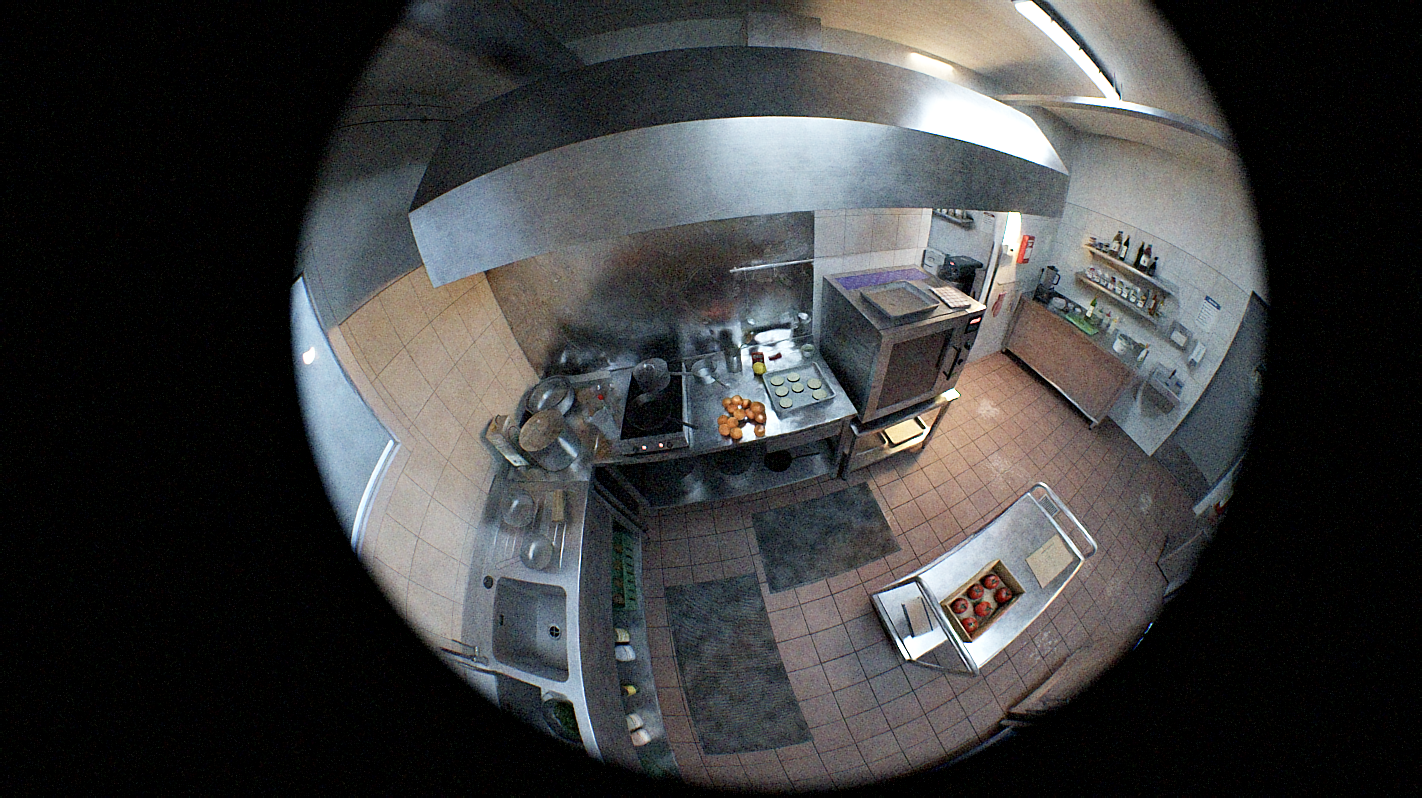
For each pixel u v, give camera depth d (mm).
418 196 288
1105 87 585
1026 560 628
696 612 1067
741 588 1228
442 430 647
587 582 697
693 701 547
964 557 738
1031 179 693
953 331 1358
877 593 973
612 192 450
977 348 2834
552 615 591
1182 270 929
